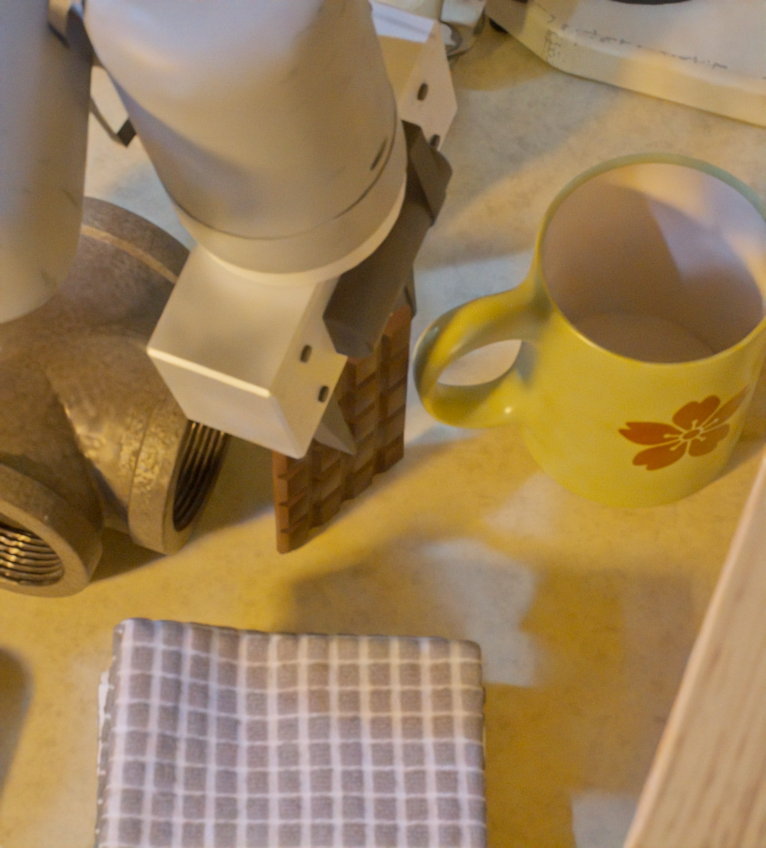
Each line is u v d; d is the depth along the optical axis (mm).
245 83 655
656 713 1009
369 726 938
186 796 916
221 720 936
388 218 781
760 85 1113
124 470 972
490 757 999
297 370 793
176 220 1112
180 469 1042
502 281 1101
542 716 1008
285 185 711
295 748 933
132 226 1005
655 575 1037
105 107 1139
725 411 996
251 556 1037
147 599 1027
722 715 432
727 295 1043
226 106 661
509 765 998
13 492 950
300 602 1028
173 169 715
